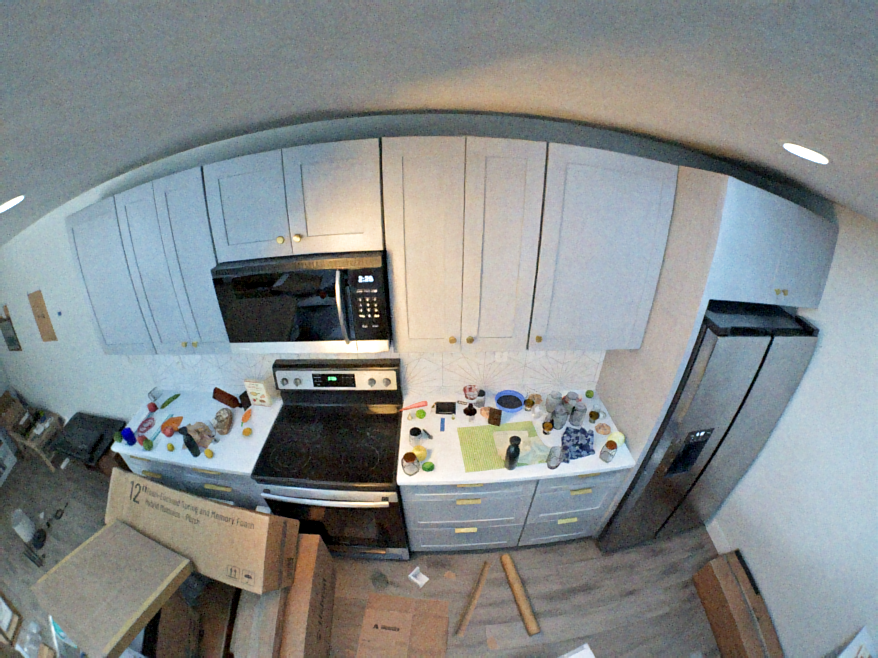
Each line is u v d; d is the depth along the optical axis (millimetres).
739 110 418
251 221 1224
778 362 1195
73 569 648
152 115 453
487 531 1881
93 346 1804
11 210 437
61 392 2032
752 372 1209
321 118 1210
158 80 288
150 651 790
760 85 257
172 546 1148
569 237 1328
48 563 1075
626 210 1268
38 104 113
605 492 1757
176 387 2021
